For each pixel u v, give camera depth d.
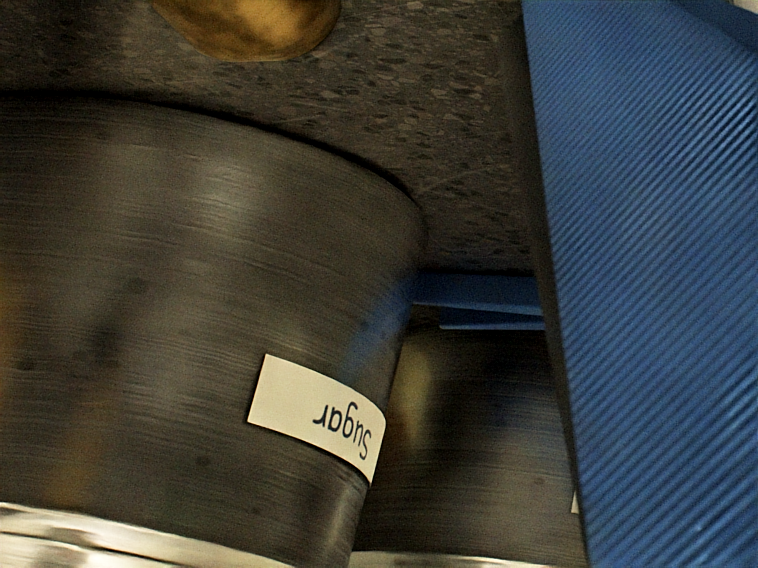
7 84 0.415
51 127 0.410
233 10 0.320
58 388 0.384
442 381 0.525
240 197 0.410
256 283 0.406
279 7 0.323
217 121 0.414
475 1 0.354
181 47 0.387
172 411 0.389
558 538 0.502
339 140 0.423
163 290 0.397
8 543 0.369
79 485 0.377
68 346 0.388
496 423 0.514
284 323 0.408
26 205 0.402
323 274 0.418
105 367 0.387
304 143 0.423
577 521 0.505
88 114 0.410
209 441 0.391
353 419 0.421
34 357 0.386
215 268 0.403
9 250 0.397
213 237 0.405
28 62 0.402
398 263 0.441
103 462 0.380
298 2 0.324
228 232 0.406
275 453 0.400
